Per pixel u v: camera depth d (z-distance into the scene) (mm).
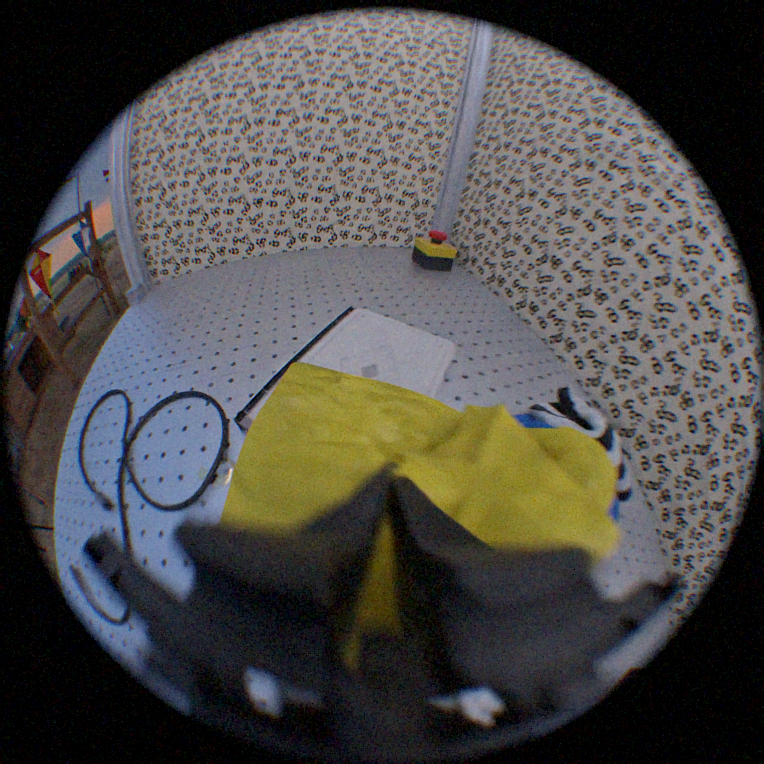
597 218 176
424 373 226
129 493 116
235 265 404
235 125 178
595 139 89
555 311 310
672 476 125
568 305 282
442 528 52
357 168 353
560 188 205
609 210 150
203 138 166
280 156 279
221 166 241
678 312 108
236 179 281
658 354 152
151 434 162
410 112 254
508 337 332
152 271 326
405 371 225
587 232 203
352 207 426
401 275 417
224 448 165
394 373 221
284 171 310
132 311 284
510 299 399
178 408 184
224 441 168
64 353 969
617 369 221
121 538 85
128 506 110
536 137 178
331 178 357
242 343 253
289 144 264
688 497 88
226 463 163
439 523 54
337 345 237
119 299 1728
